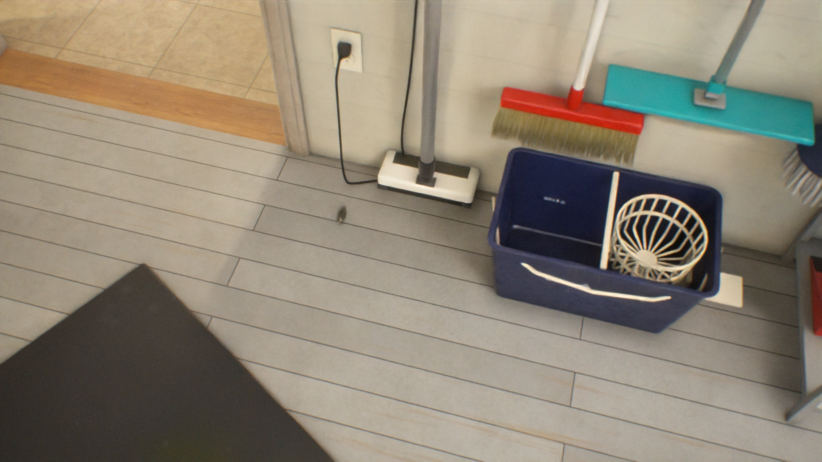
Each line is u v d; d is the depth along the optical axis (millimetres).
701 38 1403
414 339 1701
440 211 1910
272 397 1595
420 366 1663
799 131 1385
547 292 1672
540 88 1611
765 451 1567
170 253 1822
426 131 1669
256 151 2013
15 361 1630
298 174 1971
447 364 1667
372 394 1623
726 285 1686
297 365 1659
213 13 2333
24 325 1703
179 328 1683
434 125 1663
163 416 1565
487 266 1817
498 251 1560
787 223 1752
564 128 1588
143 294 1731
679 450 1565
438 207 1917
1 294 1748
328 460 1518
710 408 1619
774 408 1622
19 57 2205
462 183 1847
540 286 1654
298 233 1863
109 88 2139
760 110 1414
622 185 1691
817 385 1548
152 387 1601
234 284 1775
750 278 1811
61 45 2237
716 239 1560
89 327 1680
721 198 1623
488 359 1676
